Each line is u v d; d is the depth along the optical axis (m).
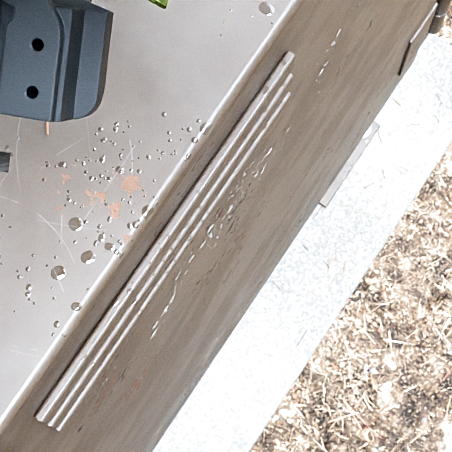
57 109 0.336
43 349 0.525
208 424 1.485
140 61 0.552
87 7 0.350
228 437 1.482
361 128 1.254
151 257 0.639
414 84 1.572
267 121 0.698
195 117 0.546
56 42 0.331
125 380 0.825
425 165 1.550
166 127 0.545
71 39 0.335
